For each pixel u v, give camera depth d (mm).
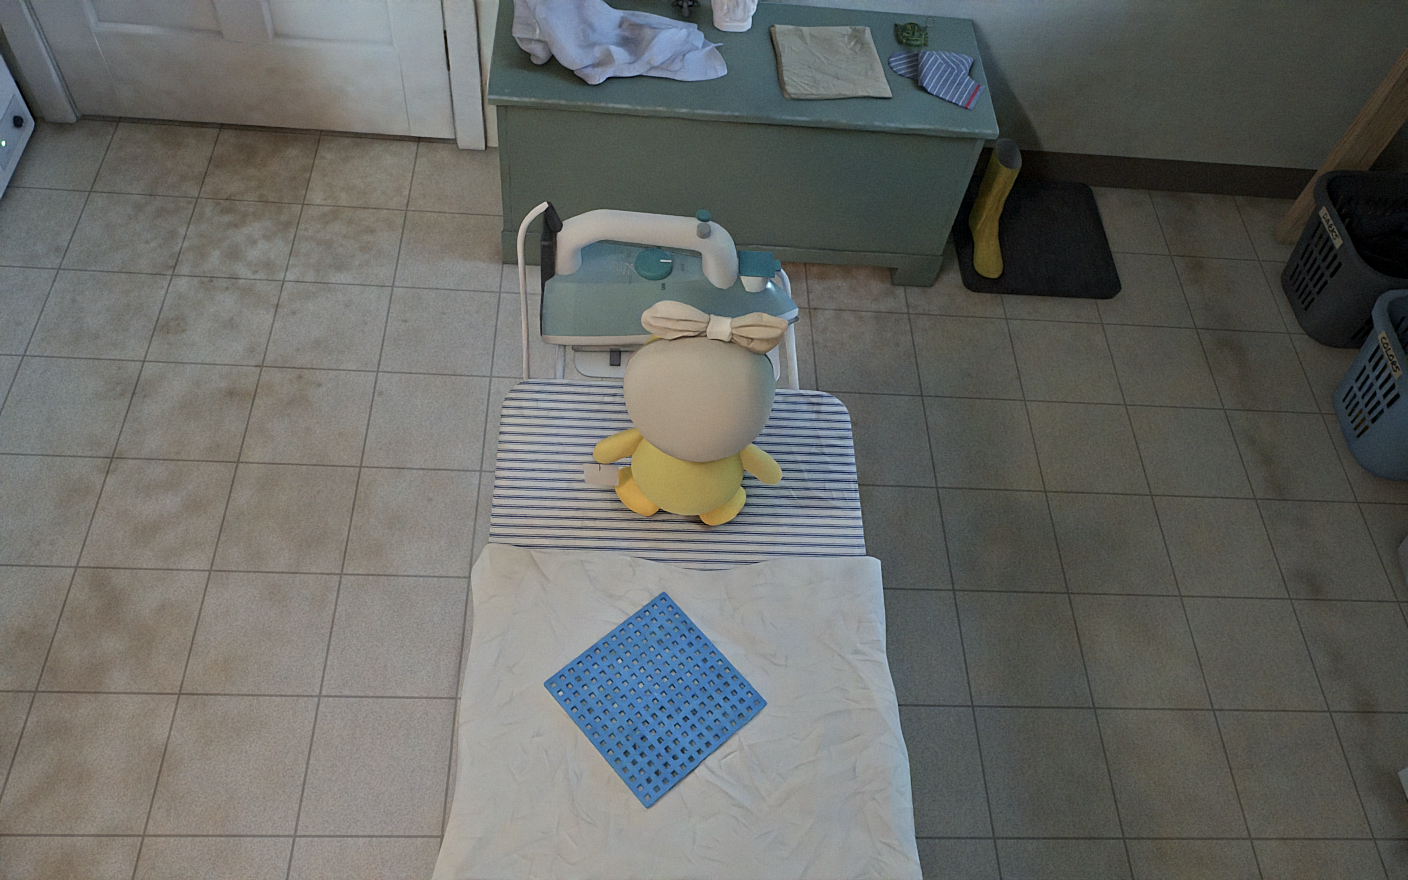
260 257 2405
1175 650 2112
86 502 2037
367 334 2321
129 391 2180
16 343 2214
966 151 2249
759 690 1018
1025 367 2467
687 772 962
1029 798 1919
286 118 2597
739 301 1224
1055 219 2740
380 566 2030
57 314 2264
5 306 2261
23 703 1823
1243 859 1900
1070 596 2153
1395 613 2212
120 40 2415
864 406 2357
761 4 2340
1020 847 1870
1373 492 2377
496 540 1076
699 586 1069
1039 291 2571
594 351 1234
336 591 1993
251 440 2148
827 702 1018
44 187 2450
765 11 2328
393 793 1808
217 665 1894
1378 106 2440
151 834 1733
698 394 885
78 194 2449
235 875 1713
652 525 1103
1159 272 2683
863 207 2367
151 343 2249
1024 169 2777
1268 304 2662
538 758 961
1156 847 1895
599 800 947
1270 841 1923
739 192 2322
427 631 1970
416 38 2431
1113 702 2037
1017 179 2777
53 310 2268
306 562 2018
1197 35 2476
